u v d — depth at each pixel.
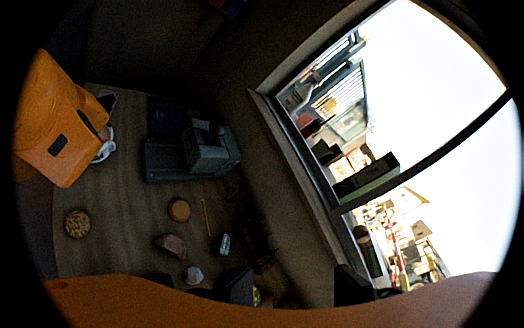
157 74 0.943
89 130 0.082
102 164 0.280
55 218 0.136
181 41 0.818
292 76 0.616
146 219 0.314
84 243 0.170
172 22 0.663
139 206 0.316
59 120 0.057
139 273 0.230
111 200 0.265
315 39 0.478
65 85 0.056
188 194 0.447
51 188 0.184
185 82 1.153
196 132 0.413
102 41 0.480
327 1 0.394
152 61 0.829
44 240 0.121
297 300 0.478
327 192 0.532
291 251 0.517
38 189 0.148
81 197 0.206
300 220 0.499
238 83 0.700
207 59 0.929
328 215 0.481
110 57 0.601
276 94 0.671
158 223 0.333
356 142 8.845
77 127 0.072
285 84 0.640
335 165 6.326
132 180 0.332
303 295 0.473
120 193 0.291
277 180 0.559
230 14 0.612
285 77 0.628
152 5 0.497
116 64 0.670
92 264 0.162
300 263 0.491
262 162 0.603
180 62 0.964
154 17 0.570
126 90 0.427
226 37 0.797
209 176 0.518
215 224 0.459
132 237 0.264
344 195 0.554
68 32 0.202
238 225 0.481
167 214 0.364
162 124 0.480
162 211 0.358
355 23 0.418
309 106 2.307
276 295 0.439
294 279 0.503
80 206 0.196
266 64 0.590
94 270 0.159
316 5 0.425
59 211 0.150
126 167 0.333
